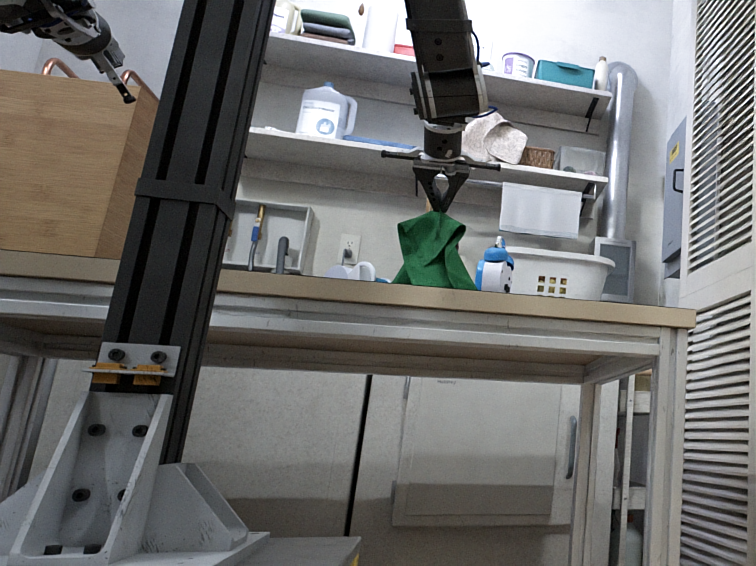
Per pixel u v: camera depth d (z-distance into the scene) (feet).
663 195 10.781
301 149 8.660
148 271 2.132
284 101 9.318
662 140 10.985
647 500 3.763
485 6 10.533
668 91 11.213
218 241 2.312
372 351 5.497
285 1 9.080
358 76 9.555
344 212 9.251
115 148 3.721
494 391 6.814
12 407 4.832
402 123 9.751
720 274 6.287
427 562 6.402
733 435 5.686
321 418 6.384
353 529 6.273
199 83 2.294
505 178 9.449
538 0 10.835
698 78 7.582
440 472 6.503
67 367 5.872
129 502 1.871
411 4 2.800
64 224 3.600
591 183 9.515
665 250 8.785
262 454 6.176
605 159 10.605
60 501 1.904
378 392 6.584
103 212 3.652
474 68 2.972
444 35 2.861
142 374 2.016
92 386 2.024
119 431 2.006
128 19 8.935
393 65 9.243
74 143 3.679
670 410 3.842
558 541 6.800
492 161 9.044
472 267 9.622
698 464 6.287
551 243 10.051
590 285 7.712
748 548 5.190
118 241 3.792
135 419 2.025
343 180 9.274
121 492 1.962
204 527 2.038
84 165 3.671
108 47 3.017
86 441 1.977
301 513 6.172
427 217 3.985
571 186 9.683
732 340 6.507
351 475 6.369
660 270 10.473
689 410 6.712
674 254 8.508
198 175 2.258
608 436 7.175
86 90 3.740
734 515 5.548
